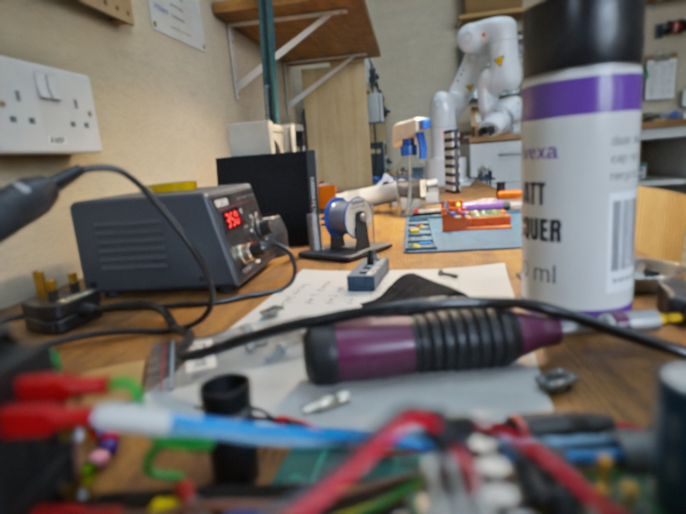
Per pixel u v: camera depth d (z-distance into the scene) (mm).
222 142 1043
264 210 677
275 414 231
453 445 86
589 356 269
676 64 2701
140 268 457
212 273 450
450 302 246
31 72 473
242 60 1198
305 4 1013
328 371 243
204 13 986
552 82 277
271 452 203
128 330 357
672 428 105
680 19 2595
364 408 230
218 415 174
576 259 289
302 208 669
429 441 87
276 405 240
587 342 287
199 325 373
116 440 216
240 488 147
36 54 535
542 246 301
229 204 479
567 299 296
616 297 292
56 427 111
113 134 663
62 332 378
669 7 2670
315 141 1738
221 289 461
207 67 986
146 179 739
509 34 1344
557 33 271
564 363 263
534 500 100
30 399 118
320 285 460
